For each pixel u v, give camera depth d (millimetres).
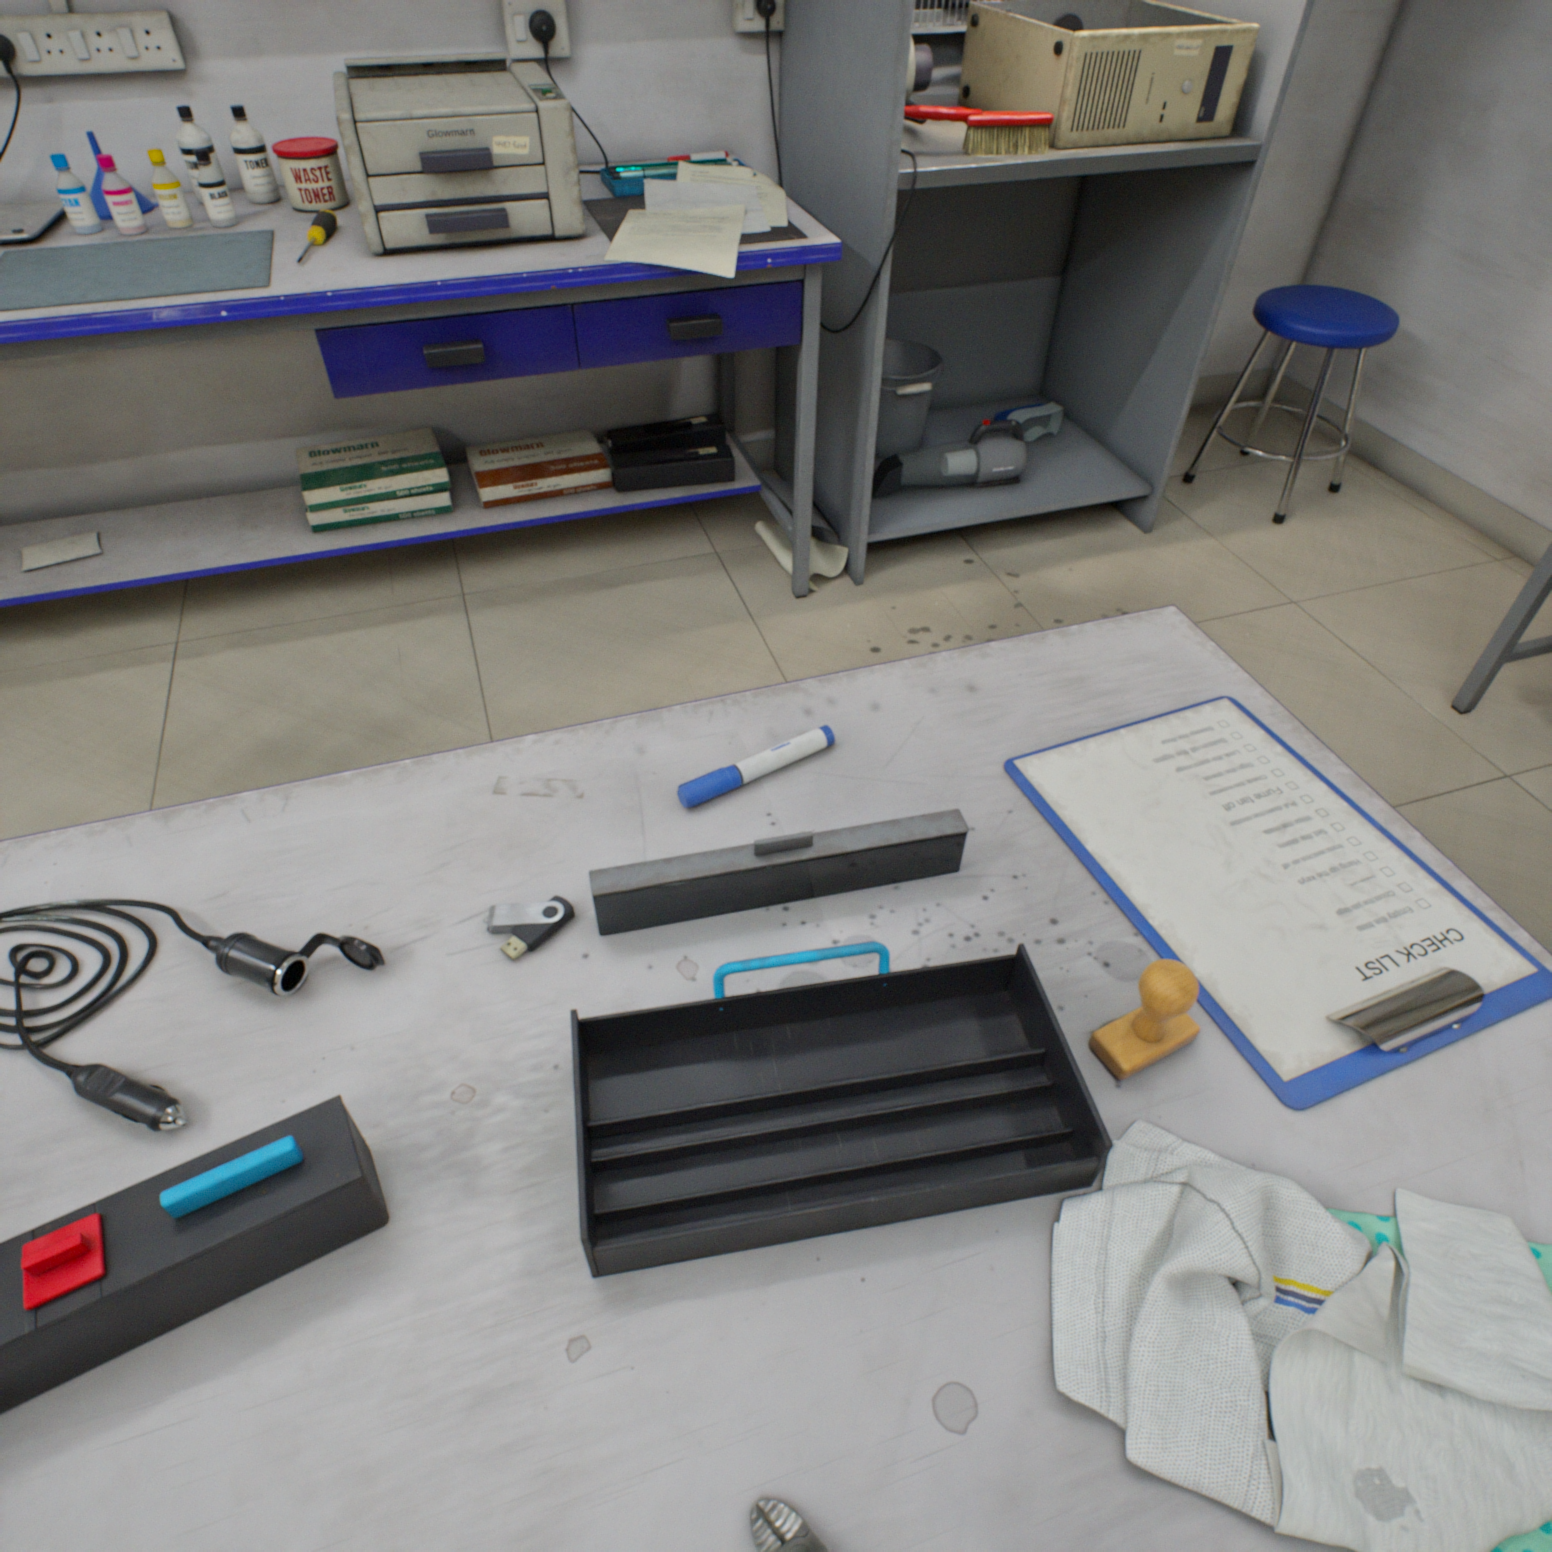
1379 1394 474
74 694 2026
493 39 1932
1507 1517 429
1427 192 2479
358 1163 496
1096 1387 474
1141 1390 466
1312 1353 479
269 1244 488
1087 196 2449
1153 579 2367
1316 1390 472
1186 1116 580
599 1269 506
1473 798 1848
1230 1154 564
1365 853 722
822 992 600
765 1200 539
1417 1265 506
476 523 2213
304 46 1851
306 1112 515
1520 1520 430
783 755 777
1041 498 2398
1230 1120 578
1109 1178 547
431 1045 609
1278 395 3049
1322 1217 504
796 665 2117
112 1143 562
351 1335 493
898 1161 541
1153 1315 481
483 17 1905
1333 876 706
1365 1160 562
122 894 690
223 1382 478
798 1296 508
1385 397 2709
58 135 1826
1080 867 716
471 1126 571
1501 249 2340
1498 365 2404
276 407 2245
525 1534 437
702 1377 481
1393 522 2570
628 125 2098
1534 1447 446
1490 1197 547
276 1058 601
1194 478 2730
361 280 1585
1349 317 2307
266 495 2295
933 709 841
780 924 677
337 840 728
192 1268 470
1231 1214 493
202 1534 436
